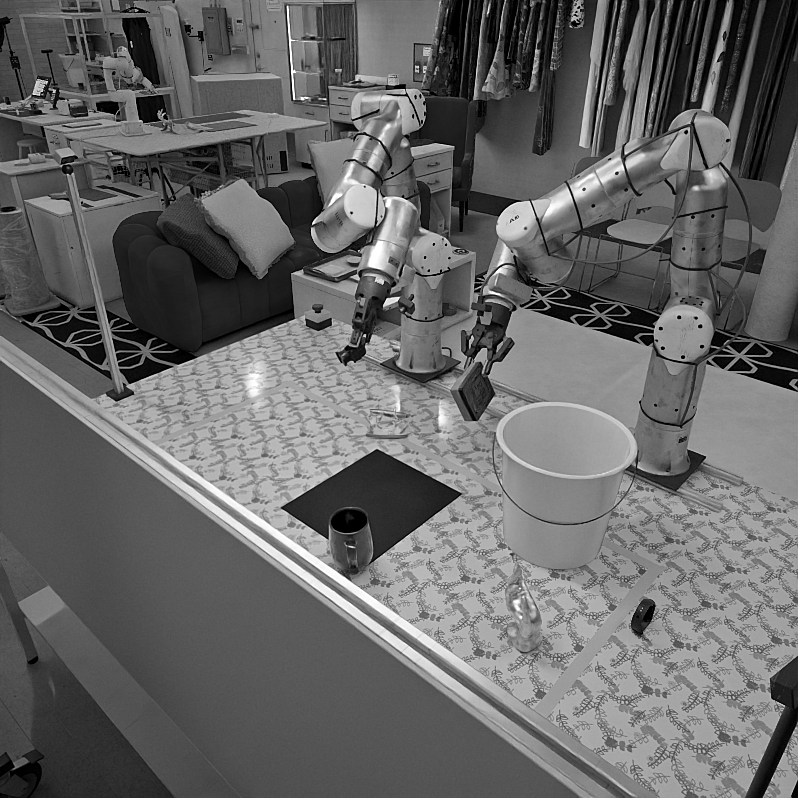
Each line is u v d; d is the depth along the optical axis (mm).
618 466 1319
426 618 1333
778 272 3993
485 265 5341
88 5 10612
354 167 1648
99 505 965
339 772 740
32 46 10630
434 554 1485
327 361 2264
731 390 3653
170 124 5028
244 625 766
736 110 4940
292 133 8869
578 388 3673
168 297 3761
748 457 3126
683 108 5201
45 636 1978
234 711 904
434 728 567
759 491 1671
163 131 5054
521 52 5870
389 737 629
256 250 3914
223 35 8918
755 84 5261
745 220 4427
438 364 2150
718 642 1283
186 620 897
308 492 1666
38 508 1219
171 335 3932
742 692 1191
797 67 5045
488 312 1603
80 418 886
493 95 6011
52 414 953
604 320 4430
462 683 553
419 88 7313
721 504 1600
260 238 3967
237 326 4194
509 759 510
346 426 1924
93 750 1921
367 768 687
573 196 1451
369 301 1488
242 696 860
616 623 1321
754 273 5183
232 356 2296
